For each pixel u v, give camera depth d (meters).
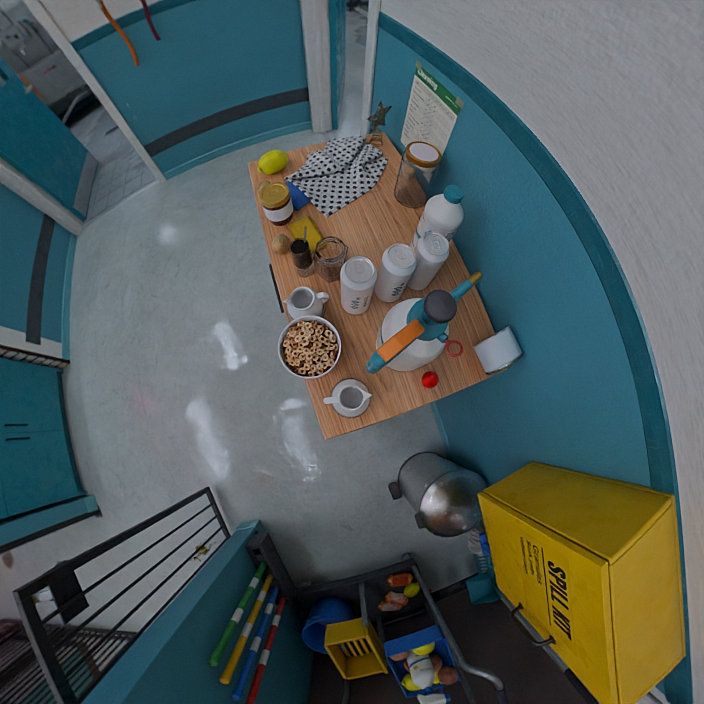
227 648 0.501
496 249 0.556
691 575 0.159
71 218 1.500
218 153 1.721
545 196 0.354
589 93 0.182
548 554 0.304
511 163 0.391
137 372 1.434
